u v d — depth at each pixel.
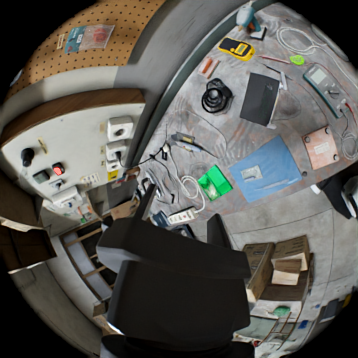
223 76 0.319
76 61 0.115
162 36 0.195
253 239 1.432
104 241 0.052
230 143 0.410
